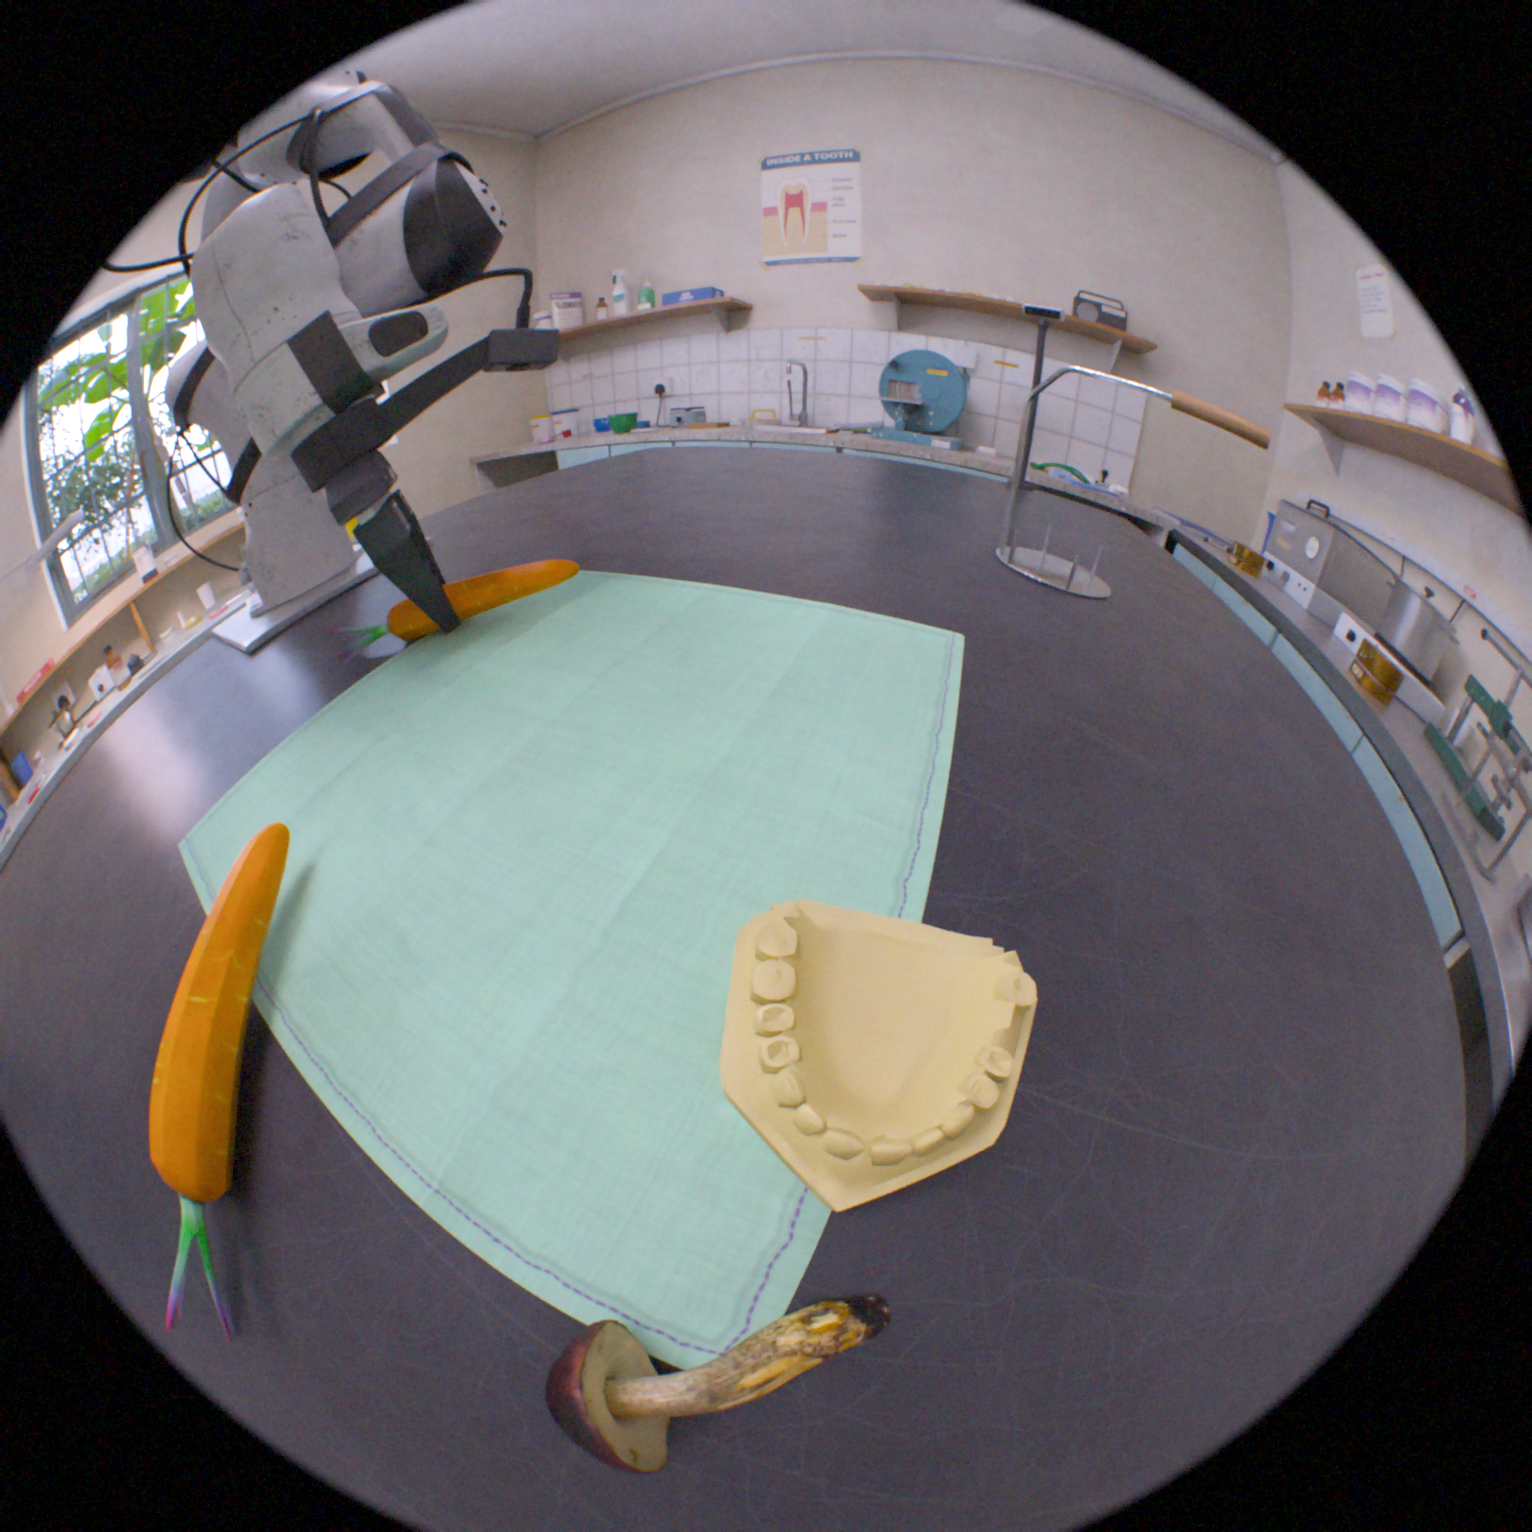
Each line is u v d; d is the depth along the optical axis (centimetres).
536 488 74.2
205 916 11.6
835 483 65.8
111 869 11.8
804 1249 7.1
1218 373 77.6
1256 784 17.3
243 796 16.7
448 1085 9.4
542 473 222.9
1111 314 82.3
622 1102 9.6
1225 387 79.5
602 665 23.8
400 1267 5.5
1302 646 42.1
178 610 84.0
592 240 132.0
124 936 9.4
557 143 85.1
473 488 191.1
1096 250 71.2
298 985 10.5
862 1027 9.7
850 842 15.4
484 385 166.4
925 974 10.6
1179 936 11.9
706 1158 8.7
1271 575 69.9
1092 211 58.6
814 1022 9.4
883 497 58.8
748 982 10.1
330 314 10.2
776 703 21.1
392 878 14.0
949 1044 8.8
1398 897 9.9
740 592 30.6
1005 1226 6.9
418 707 21.5
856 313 131.3
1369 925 9.7
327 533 40.5
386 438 18.3
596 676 23.0
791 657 24.0
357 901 13.1
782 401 167.9
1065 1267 5.7
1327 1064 6.6
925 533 44.7
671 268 137.4
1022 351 115.0
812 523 45.3
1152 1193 6.4
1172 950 11.6
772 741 19.2
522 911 13.4
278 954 11.2
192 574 84.9
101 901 10.1
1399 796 20.2
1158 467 117.2
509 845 15.3
